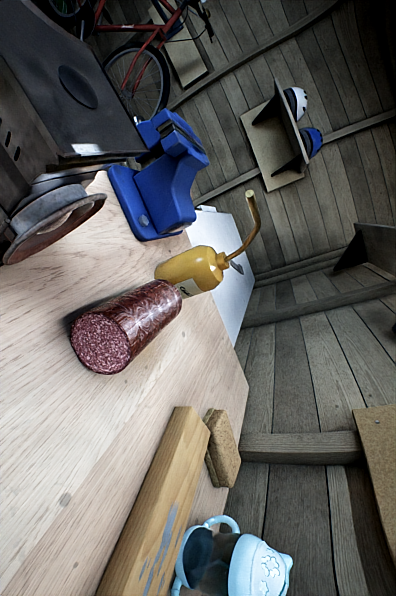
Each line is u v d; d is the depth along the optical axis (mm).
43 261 183
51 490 135
